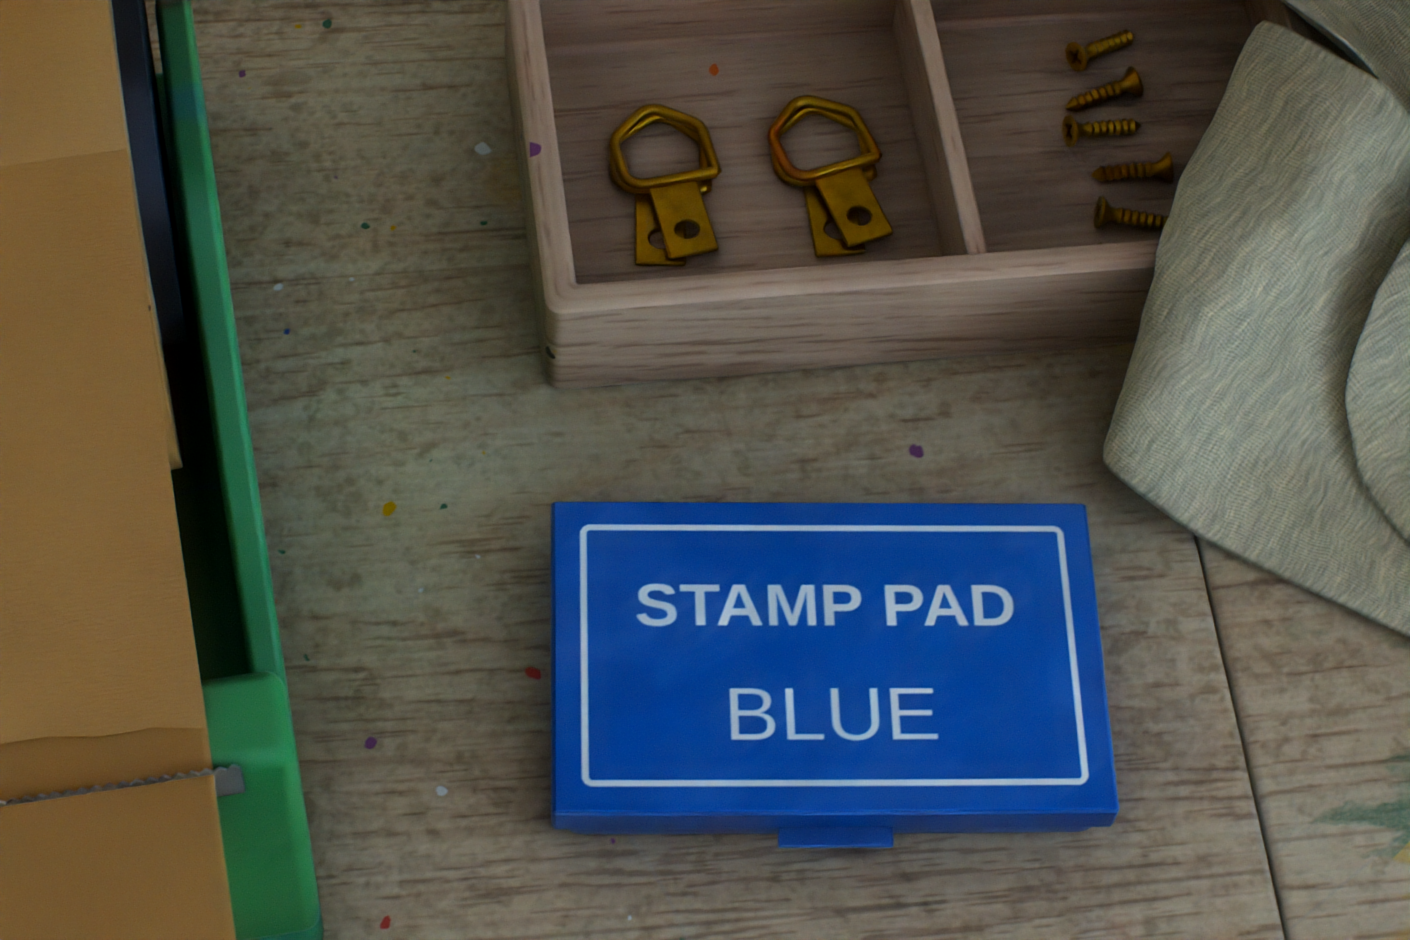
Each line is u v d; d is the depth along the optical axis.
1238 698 0.511
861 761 0.485
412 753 0.497
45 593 0.408
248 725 0.408
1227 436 0.526
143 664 0.408
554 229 0.523
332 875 0.484
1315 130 0.516
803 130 0.567
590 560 0.503
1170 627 0.517
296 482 0.525
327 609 0.511
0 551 0.407
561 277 0.517
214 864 0.398
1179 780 0.501
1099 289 0.530
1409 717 0.510
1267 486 0.529
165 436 0.412
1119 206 0.561
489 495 0.525
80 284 0.414
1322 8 0.566
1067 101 0.574
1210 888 0.491
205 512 0.504
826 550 0.507
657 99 0.569
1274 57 0.526
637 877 0.487
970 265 0.523
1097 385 0.544
